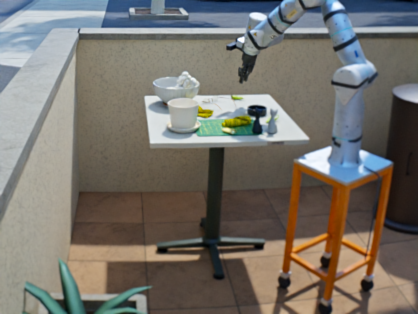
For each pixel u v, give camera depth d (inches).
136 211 122.68
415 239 102.15
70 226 109.14
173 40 128.73
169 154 131.92
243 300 87.68
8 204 50.56
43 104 71.80
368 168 81.51
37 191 68.21
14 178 51.12
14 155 54.11
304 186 133.47
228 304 86.76
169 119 100.58
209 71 129.68
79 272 97.34
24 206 58.85
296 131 92.85
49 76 86.79
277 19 93.80
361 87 82.08
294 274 94.74
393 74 130.44
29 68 91.99
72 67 117.58
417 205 104.52
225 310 85.06
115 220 118.31
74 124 121.51
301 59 129.64
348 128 82.97
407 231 104.78
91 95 130.01
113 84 129.76
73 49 113.77
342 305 83.25
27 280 58.50
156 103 110.67
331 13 87.35
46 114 77.73
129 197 129.92
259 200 127.00
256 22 102.79
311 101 130.88
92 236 111.10
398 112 108.71
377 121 131.80
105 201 127.66
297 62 129.71
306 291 88.83
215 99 113.29
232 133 91.47
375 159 85.69
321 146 132.29
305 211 120.07
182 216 120.10
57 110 90.69
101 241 109.10
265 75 129.97
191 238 110.23
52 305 56.29
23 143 57.53
